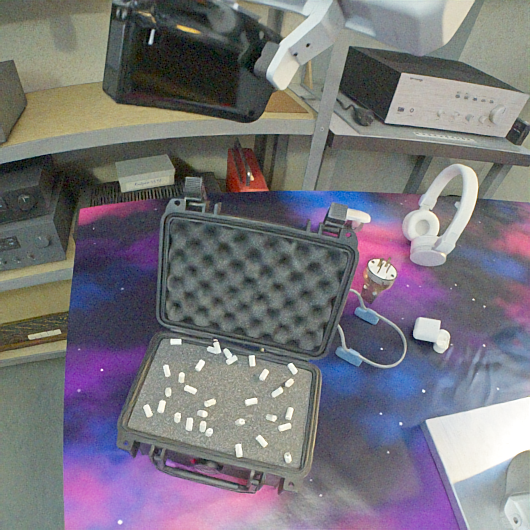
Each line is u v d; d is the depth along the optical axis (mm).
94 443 430
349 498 393
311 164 758
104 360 491
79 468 414
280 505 391
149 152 1072
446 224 687
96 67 808
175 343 413
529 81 892
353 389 467
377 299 554
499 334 522
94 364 488
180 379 385
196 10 128
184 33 132
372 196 729
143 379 392
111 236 634
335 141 706
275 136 1046
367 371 481
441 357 495
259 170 930
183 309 402
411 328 523
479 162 1186
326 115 650
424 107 677
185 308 400
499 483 376
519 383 471
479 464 390
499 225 703
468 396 460
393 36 124
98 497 396
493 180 861
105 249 615
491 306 556
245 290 371
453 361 492
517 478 361
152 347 411
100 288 563
